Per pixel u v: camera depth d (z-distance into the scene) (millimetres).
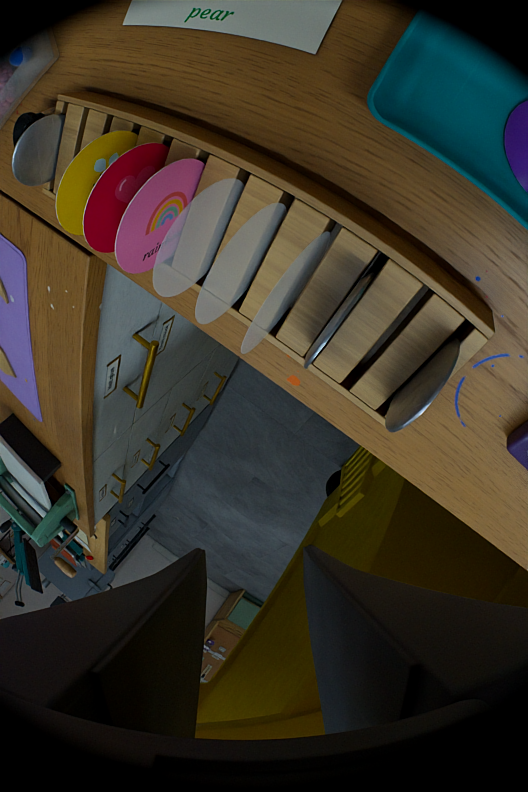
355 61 118
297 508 1953
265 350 252
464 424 205
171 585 63
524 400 174
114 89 177
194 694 61
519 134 97
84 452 567
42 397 520
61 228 281
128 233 159
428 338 163
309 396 256
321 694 61
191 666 63
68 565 722
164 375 751
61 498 748
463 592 500
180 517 2846
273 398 1561
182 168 156
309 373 245
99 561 1810
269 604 1054
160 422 987
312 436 1577
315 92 138
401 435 235
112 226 180
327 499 1390
